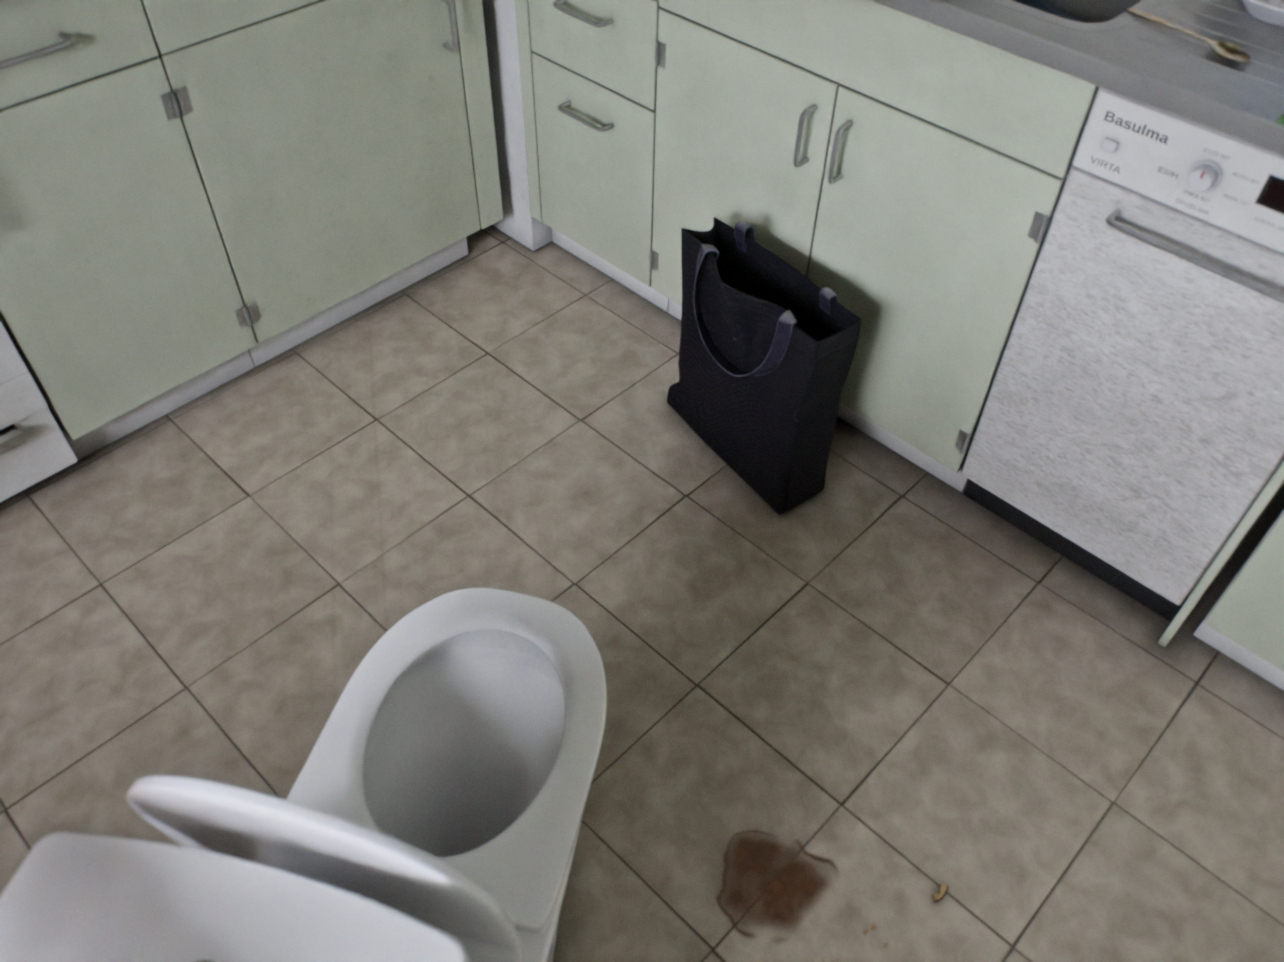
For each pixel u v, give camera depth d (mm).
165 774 1598
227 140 1844
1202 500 1578
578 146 2199
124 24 1615
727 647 1776
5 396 1788
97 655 1742
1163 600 1810
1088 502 1736
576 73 2083
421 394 2192
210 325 2025
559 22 2033
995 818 1574
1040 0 1760
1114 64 1310
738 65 1770
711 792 1595
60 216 1701
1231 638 1676
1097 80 1333
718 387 1971
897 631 1804
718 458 2080
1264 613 1606
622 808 1575
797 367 1730
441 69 2102
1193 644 1796
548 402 2181
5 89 1542
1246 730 1684
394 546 1913
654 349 2303
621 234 2256
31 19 1518
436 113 2152
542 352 2290
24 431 1859
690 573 1882
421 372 2239
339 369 2241
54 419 1892
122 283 1843
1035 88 1419
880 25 1536
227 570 1867
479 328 2343
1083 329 1566
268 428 2115
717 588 1860
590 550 1913
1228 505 1550
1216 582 1888
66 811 1556
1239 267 1352
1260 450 1467
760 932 1453
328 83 1931
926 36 1493
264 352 2236
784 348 1727
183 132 1777
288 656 1747
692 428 2121
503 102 2308
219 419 2130
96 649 1750
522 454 2077
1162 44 1355
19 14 1503
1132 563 1738
